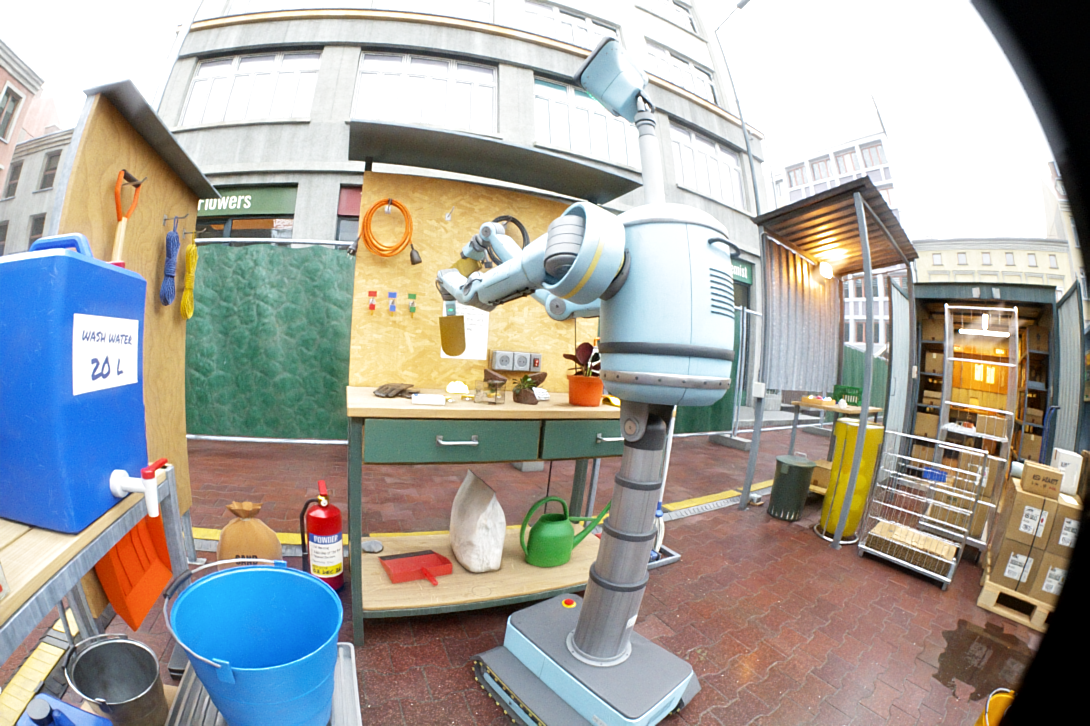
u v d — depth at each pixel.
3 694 0.393
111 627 0.959
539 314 1.815
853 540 1.540
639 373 0.722
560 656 0.892
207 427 3.099
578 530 1.875
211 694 0.416
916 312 2.397
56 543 0.312
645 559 0.831
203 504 2.226
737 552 1.765
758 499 2.438
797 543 1.714
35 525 0.322
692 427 4.325
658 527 1.866
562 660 0.874
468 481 1.664
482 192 1.697
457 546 1.547
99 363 0.416
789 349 2.416
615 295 0.770
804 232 2.135
